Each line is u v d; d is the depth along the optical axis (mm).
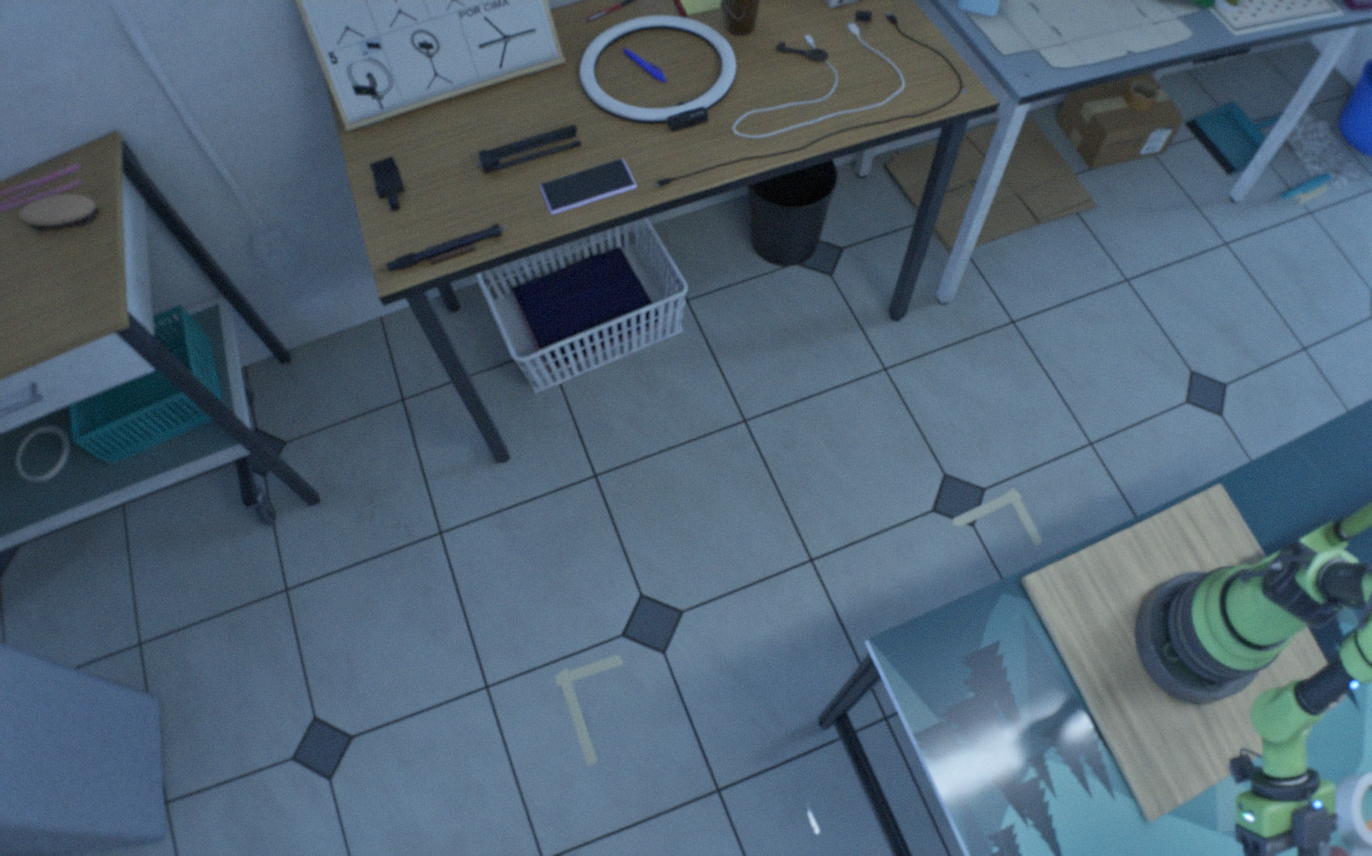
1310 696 720
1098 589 1170
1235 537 1197
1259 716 770
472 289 2397
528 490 2134
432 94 1603
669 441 2184
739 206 2504
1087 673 1121
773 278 2391
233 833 1789
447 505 2121
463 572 2047
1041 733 1106
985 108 1593
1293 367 2246
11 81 1357
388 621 1998
